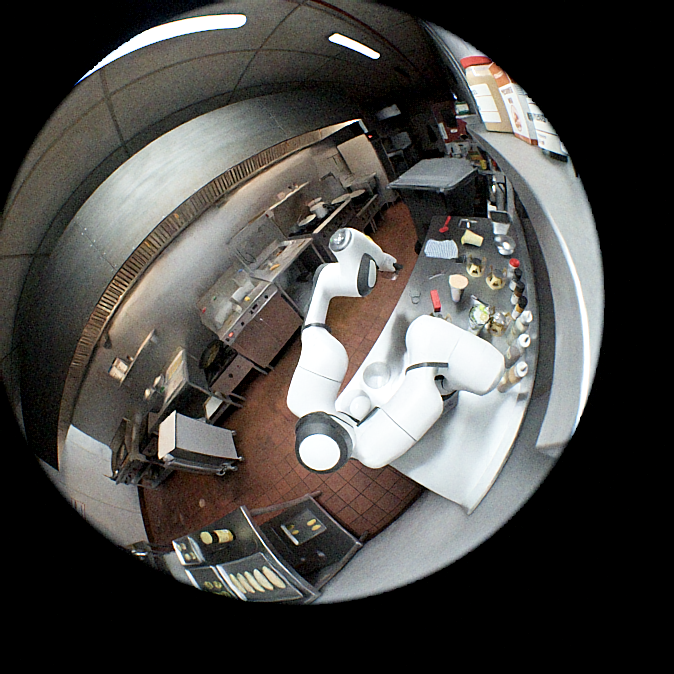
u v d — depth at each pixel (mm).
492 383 161
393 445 210
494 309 424
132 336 1671
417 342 312
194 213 1784
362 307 2078
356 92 2134
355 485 818
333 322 2193
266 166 2147
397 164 4017
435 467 274
